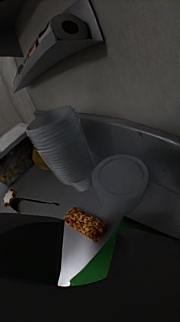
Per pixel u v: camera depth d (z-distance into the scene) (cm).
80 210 17.2
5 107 84.2
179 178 13.3
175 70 6.8
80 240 14.9
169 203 15.1
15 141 24.2
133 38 6.6
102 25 6.6
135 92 12.7
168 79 8.2
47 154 13.3
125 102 15.0
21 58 22.8
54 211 19.6
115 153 21.9
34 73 16.8
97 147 25.4
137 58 8.6
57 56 11.2
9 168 28.2
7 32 9.9
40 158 22.7
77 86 19.2
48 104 33.7
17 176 29.1
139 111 14.4
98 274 9.8
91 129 22.3
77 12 5.1
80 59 13.6
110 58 10.8
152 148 14.4
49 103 32.7
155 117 13.1
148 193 17.7
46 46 6.8
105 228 14.9
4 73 48.8
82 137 14.8
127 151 18.9
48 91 27.8
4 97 78.2
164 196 16.3
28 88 36.4
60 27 5.6
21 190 25.6
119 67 11.2
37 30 10.5
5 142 26.5
